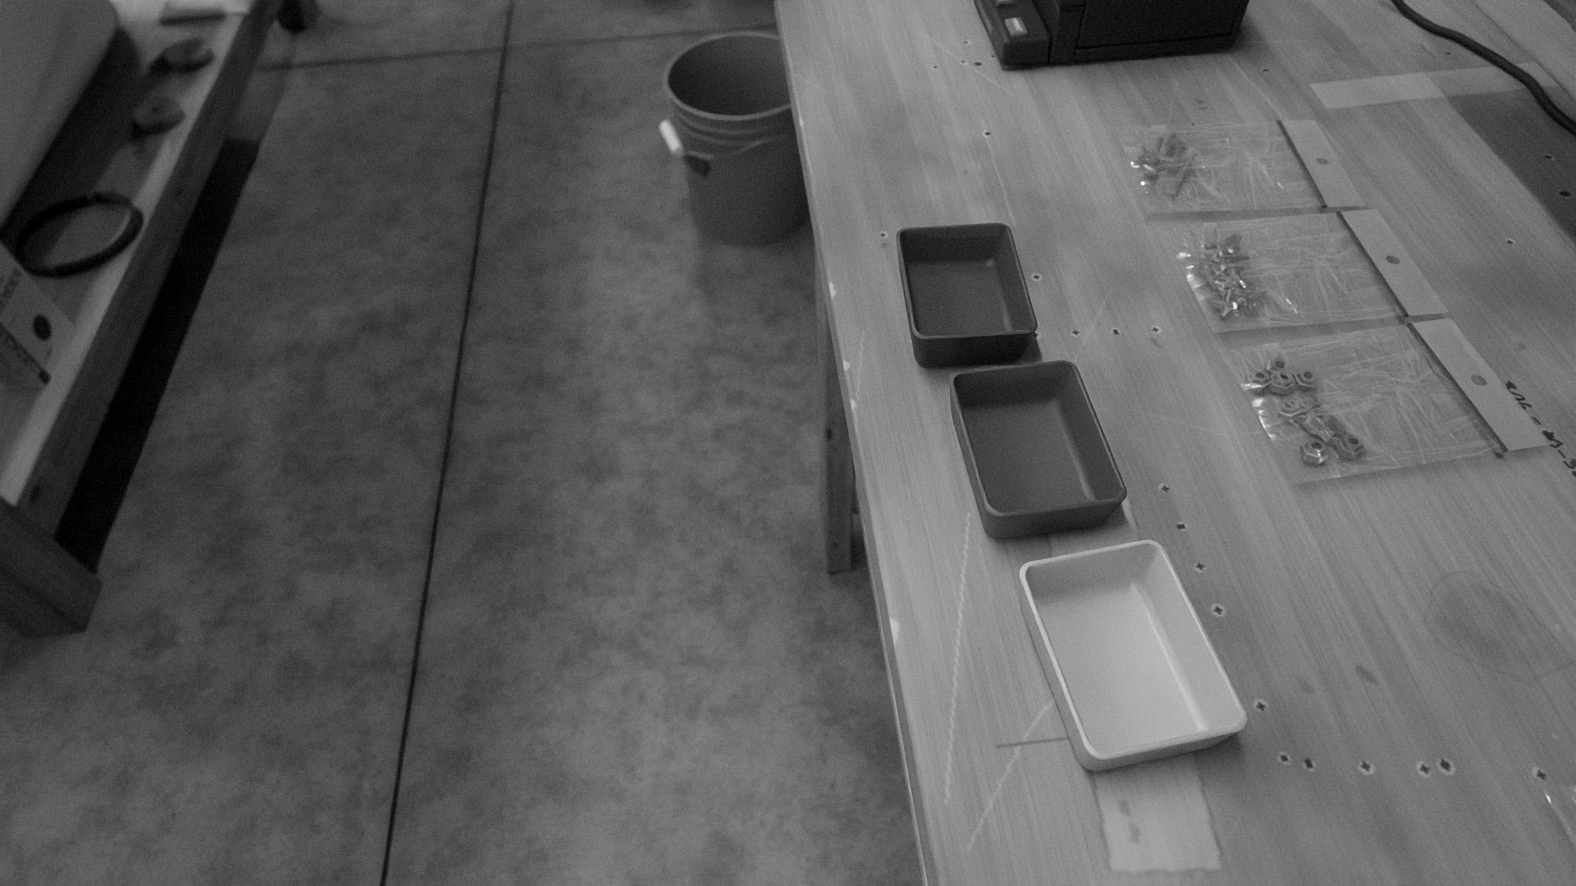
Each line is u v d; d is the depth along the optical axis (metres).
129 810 1.346
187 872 1.294
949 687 0.479
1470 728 0.459
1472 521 0.529
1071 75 0.800
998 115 0.769
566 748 1.382
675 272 1.983
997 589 0.512
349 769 1.373
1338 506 0.537
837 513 1.413
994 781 0.450
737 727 1.394
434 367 1.840
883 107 0.780
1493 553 0.516
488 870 1.284
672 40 2.523
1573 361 0.596
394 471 1.692
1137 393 0.591
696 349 1.850
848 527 1.446
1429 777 0.446
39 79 1.902
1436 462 0.553
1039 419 0.577
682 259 2.006
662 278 1.973
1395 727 0.461
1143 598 0.502
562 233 2.067
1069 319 0.630
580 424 1.745
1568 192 0.693
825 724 1.393
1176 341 0.616
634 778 1.353
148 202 1.820
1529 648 0.483
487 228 2.084
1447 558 0.515
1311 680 0.476
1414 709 0.466
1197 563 0.518
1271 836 0.432
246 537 1.617
